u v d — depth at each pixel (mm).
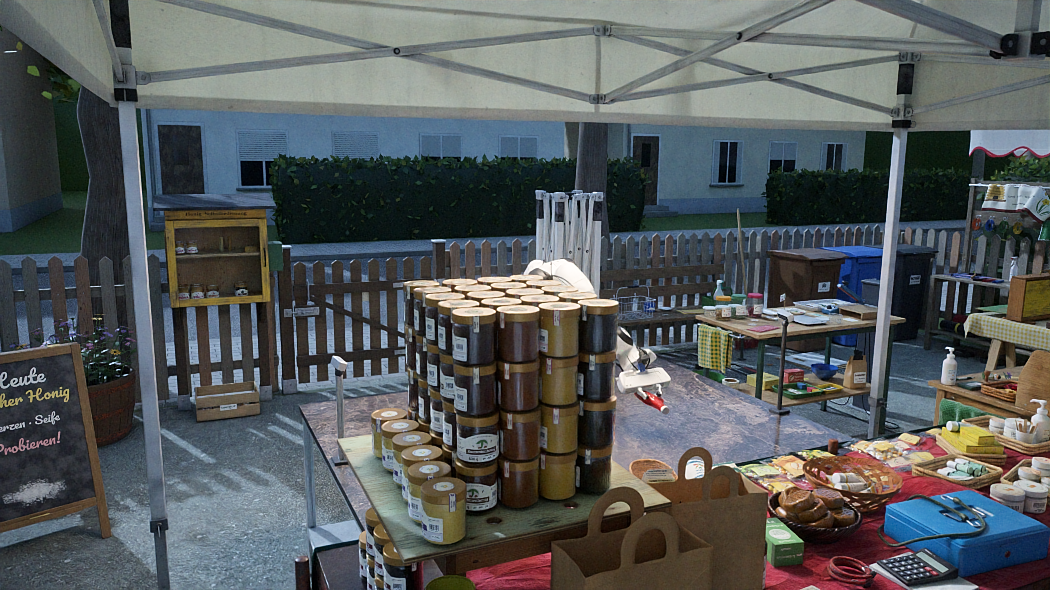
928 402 5695
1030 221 6726
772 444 2776
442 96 2428
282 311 5637
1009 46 1295
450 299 1543
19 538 3563
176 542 3541
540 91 2564
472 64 2451
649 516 1328
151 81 2047
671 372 3694
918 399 5764
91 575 3258
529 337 1426
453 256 6148
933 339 7690
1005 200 6765
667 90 2716
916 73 3195
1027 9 1297
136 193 2069
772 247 7509
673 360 6799
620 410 3132
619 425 2957
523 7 2417
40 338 5044
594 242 4836
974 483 2250
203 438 4833
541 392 1497
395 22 2328
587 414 1528
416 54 2343
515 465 1466
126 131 2036
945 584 1774
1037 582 1842
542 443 1513
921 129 3185
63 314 5077
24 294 4967
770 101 2967
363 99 2328
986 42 1280
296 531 3655
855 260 7155
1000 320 4962
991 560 1839
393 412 1751
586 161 7812
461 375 1424
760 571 1658
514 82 2488
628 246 6818
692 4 2543
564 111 2612
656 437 2834
